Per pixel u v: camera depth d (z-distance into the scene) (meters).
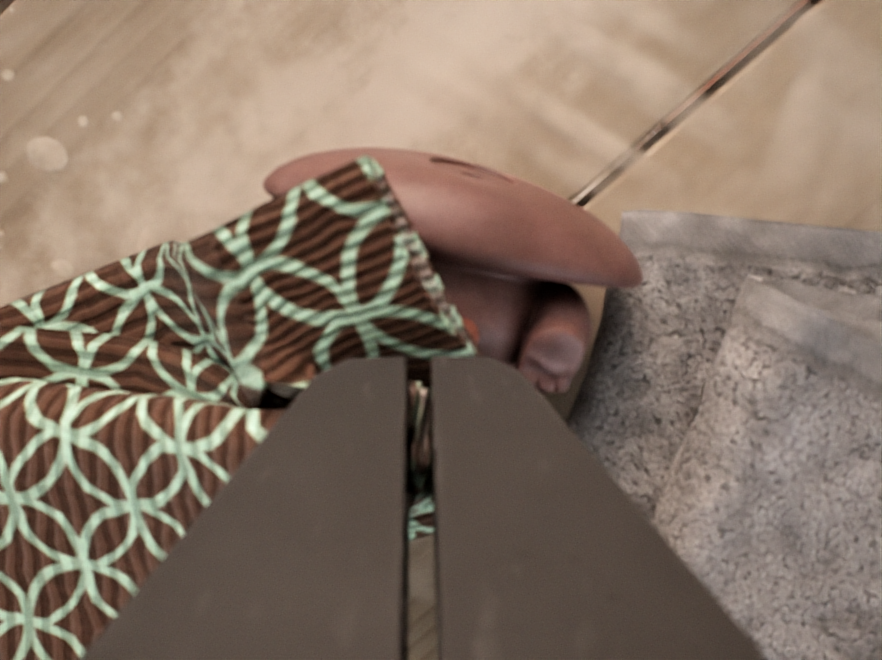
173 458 0.145
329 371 0.120
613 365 0.166
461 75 0.173
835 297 0.161
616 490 0.097
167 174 0.176
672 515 0.155
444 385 0.116
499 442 0.105
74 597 0.162
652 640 0.077
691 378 0.167
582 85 0.173
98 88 0.173
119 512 0.155
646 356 0.166
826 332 0.146
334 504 0.094
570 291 0.141
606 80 0.173
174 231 0.177
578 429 0.170
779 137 0.175
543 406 0.112
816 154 0.175
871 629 0.159
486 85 0.173
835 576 0.158
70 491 0.155
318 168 0.133
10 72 0.172
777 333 0.146
